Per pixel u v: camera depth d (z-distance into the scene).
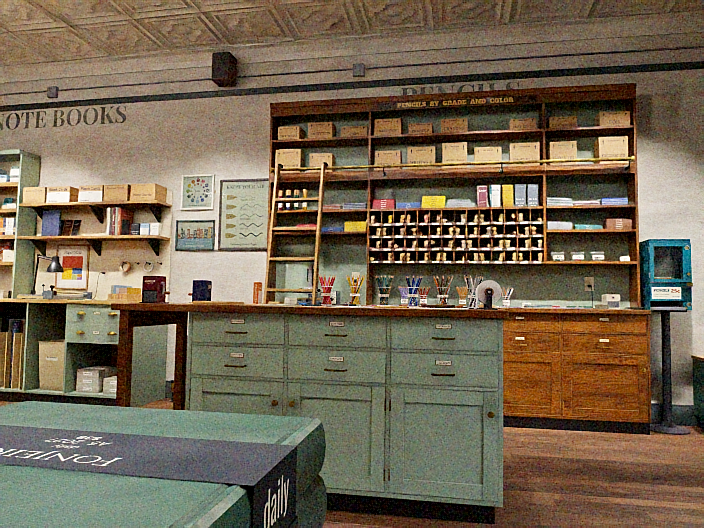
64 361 4.529
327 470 2.352
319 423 0.227
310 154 4.694
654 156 4.350
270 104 4.739
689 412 4.152
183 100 5.201
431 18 4.468
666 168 4.326
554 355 3.985
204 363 2.490
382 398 2.322
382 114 4.778
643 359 3.866
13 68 5.499
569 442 3.609
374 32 4.732
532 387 4.005
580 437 3.749
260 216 4.955
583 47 4.518
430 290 4.587
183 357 3.110
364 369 2.346
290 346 2.417
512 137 4.490
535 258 4.441
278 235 4.752
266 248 4.908
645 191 4.344
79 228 5.253
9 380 4.716
